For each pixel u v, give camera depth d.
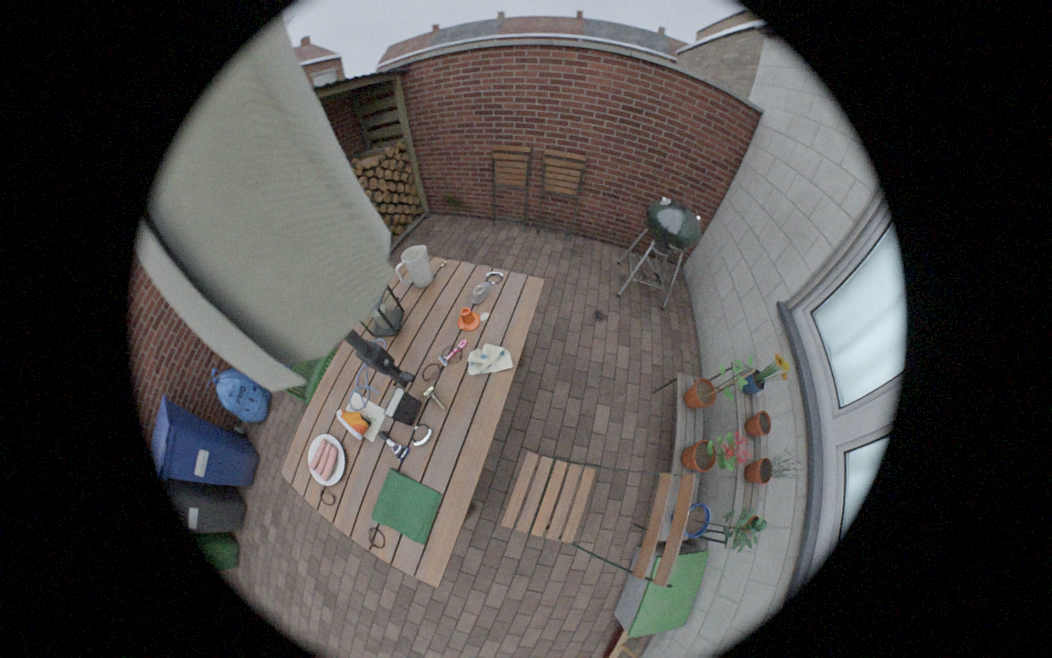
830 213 0.351
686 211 1.247
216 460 0.535
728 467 0.592
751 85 0.577
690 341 1.691
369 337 0.861
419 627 0.518
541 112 1.443
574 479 0.803
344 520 0.460
